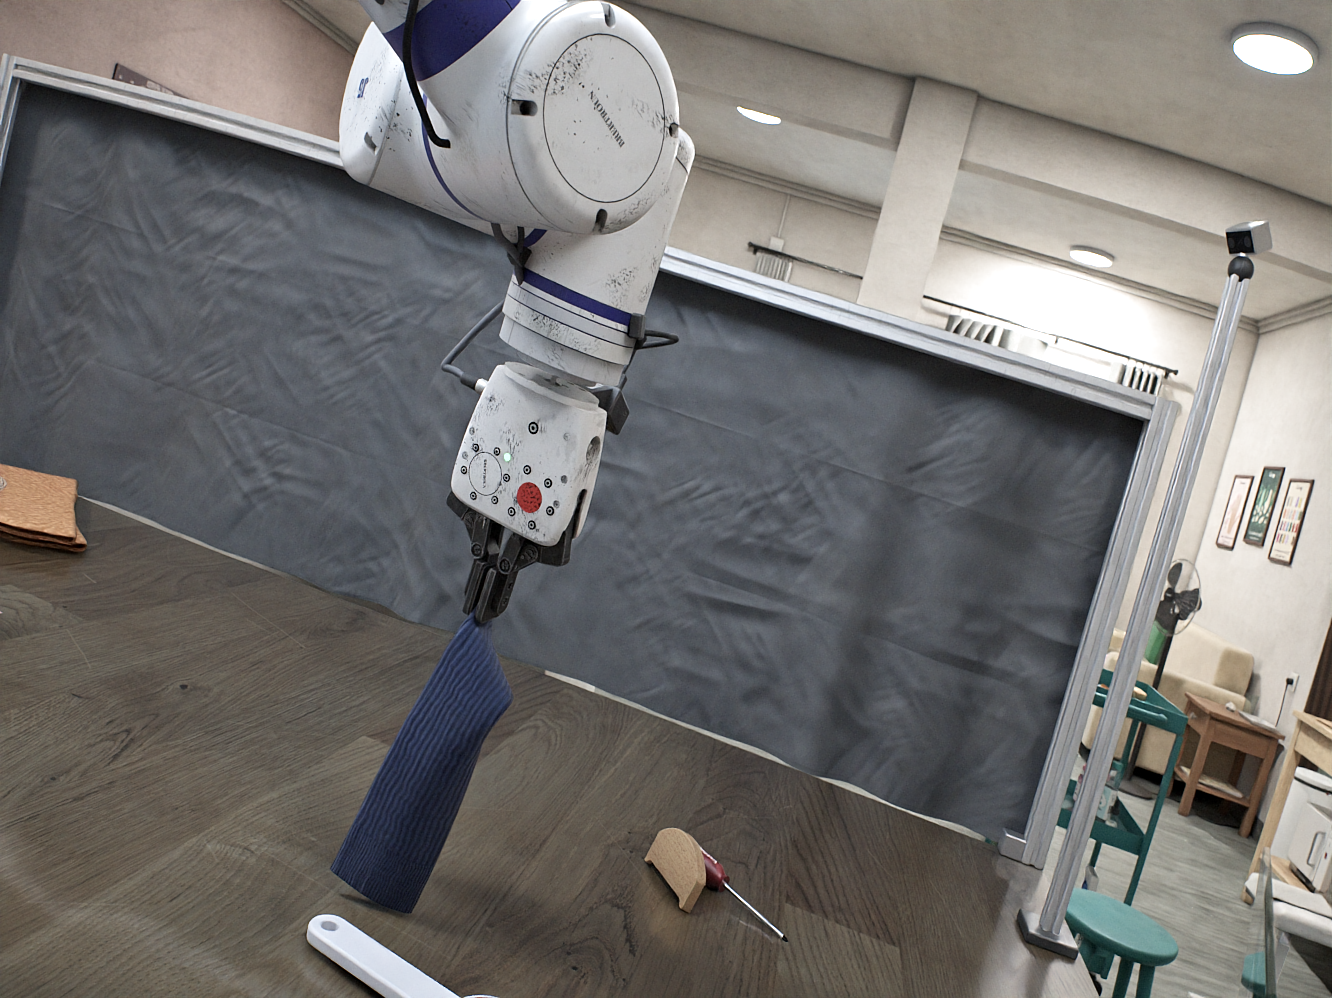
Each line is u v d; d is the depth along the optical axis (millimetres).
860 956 970
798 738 1442
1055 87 4380
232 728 1009
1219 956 3447
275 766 962
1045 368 1332
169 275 1583
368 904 795
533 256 696
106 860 729
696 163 7765
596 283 690
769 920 981
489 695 758
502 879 896
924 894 1161
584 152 494
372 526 1551
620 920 893
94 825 765
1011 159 4768
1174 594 5342
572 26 477
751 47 4960
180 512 1590
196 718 1003
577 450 727
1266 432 6543
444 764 762
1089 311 7327
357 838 782
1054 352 7381
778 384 1436
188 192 1571
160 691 1033
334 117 7809
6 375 1626
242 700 1079
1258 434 6678
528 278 700
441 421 1516
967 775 1431
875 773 1441
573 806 1086
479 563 764
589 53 485
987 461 1392
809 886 1083
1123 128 4565
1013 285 7412
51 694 941
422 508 1528
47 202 1596
